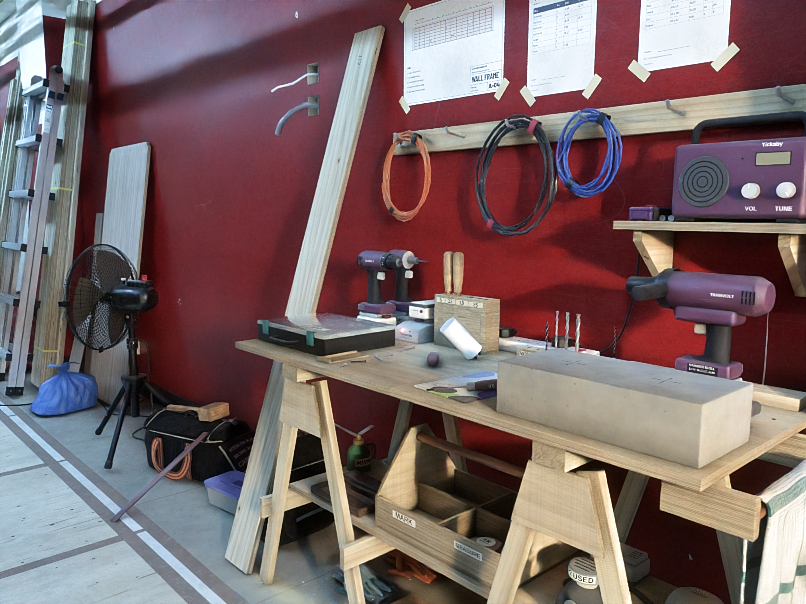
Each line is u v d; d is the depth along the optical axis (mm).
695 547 1620
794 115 1291
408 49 2194
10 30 5691
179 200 3557
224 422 2887
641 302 1669
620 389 1089
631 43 1630
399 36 2221
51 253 4245
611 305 1731
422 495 1851
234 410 3303
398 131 2264
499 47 1922
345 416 2627
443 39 2077
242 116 3006
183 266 3590
